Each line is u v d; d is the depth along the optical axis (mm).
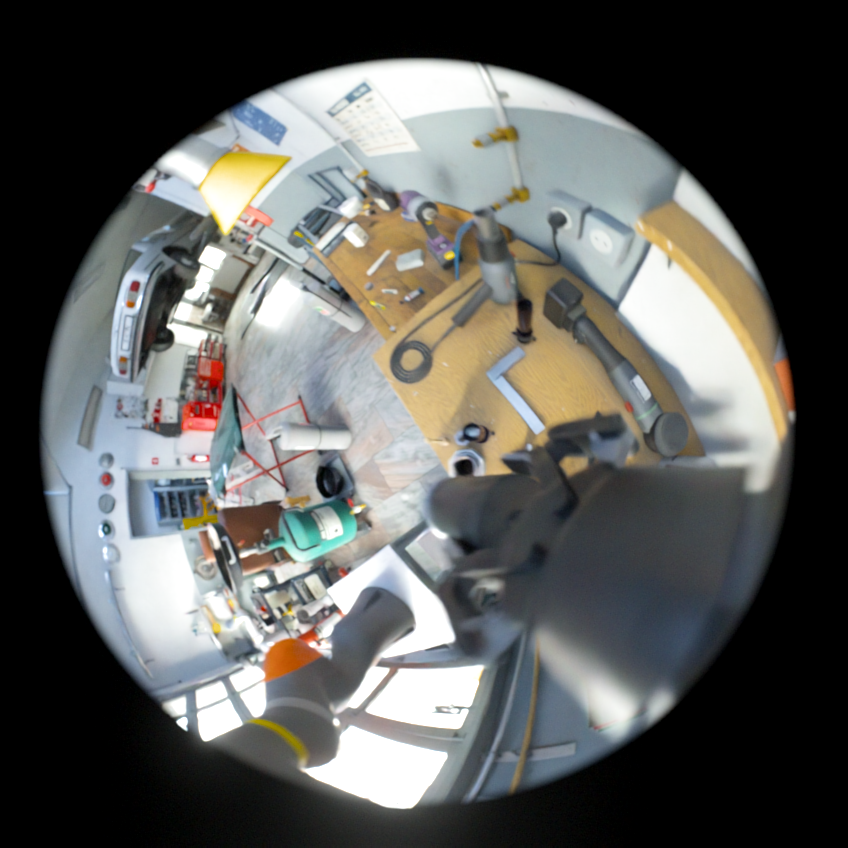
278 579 2479
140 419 1825
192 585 1507
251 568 1037
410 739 263
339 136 287
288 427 1279
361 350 1816
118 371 964
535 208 278
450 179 362
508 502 145
